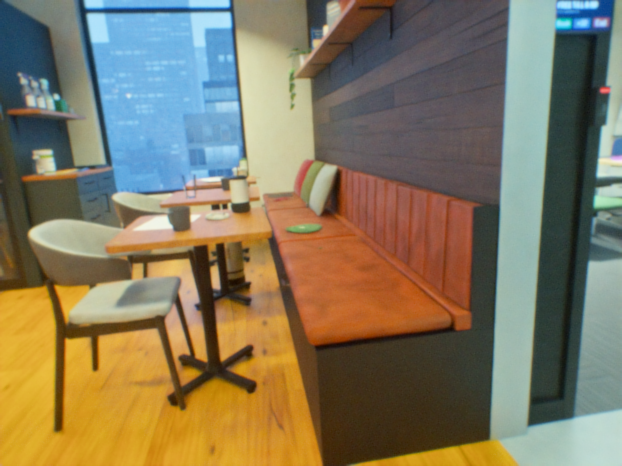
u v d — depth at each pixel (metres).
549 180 1.316
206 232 1.561
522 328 1.357
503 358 1.370
